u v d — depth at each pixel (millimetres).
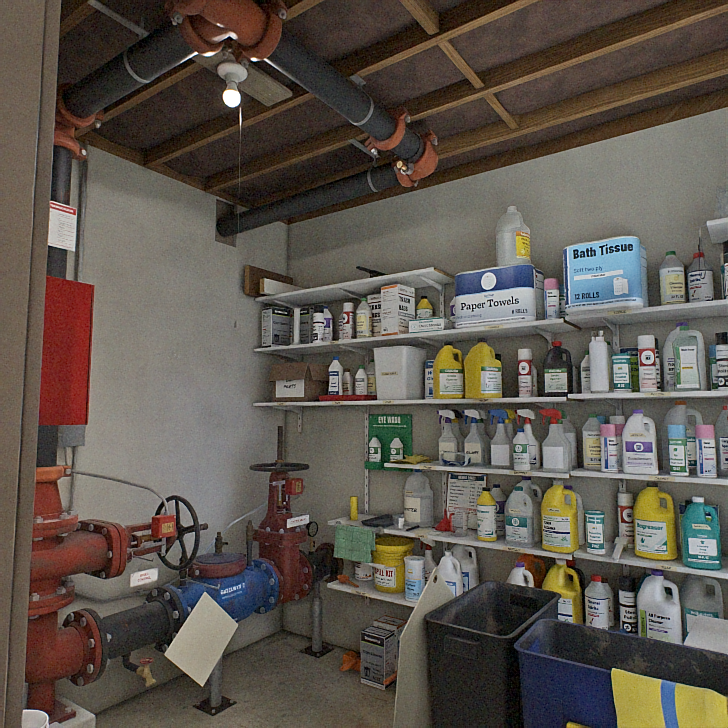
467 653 1671
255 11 1676
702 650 1542
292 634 3597
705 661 1534
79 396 522
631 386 2365
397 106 2550
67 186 2221
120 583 2761
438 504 3073
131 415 2860
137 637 2322
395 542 3047
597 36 2050
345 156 3068
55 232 2161
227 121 2614
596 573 2580
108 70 1943
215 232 3417
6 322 283
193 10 1561
